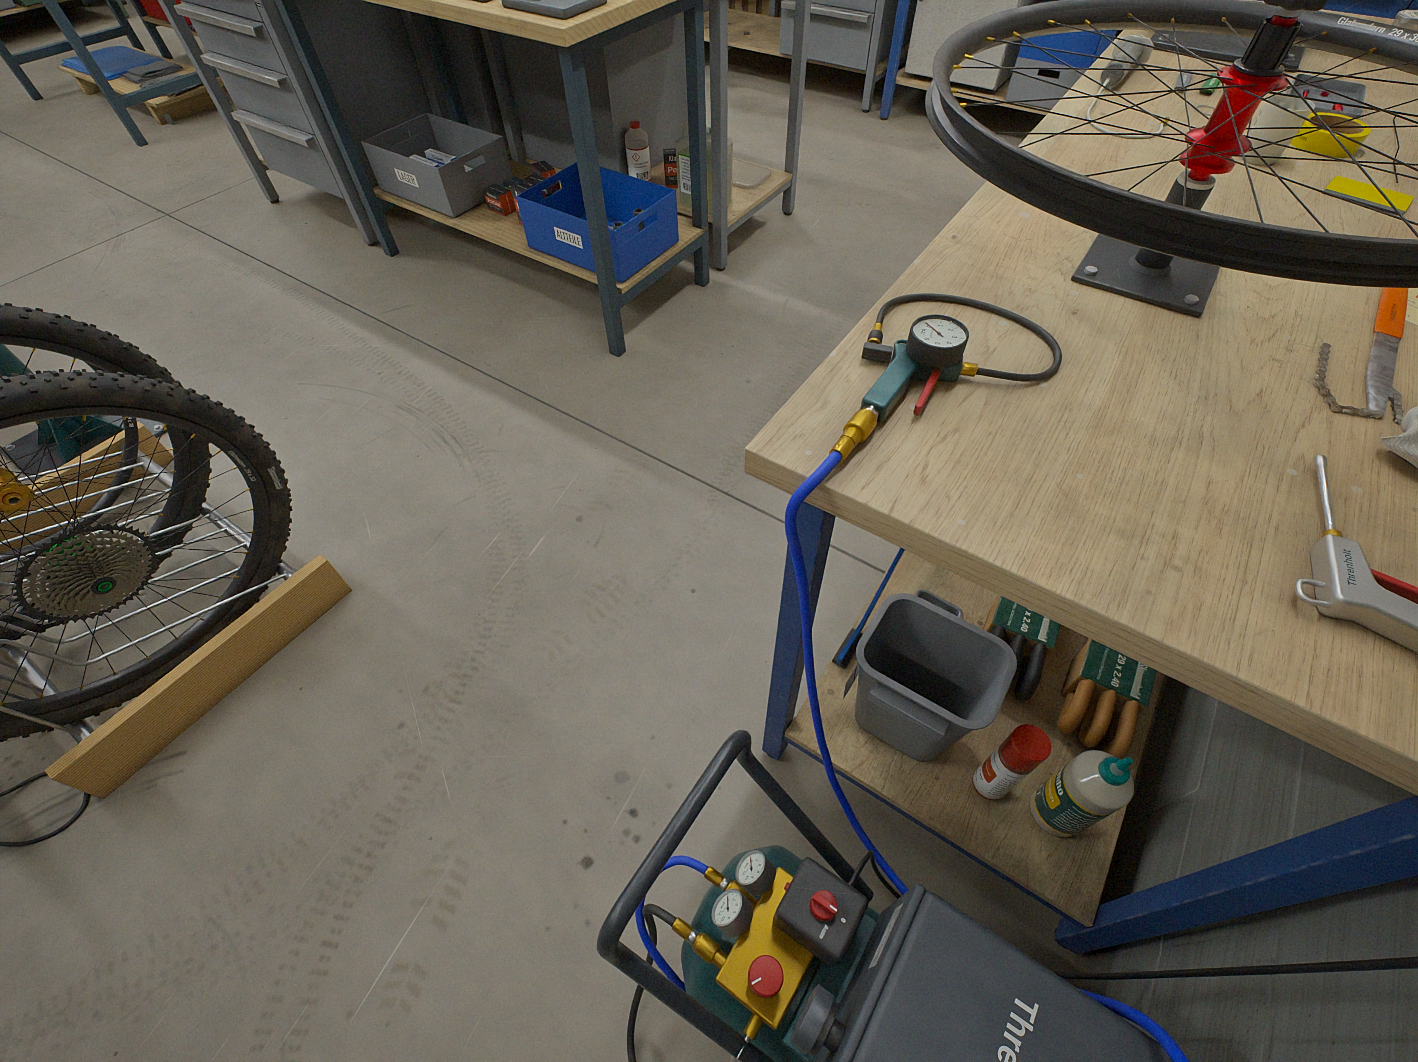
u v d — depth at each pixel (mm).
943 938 664
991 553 565
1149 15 858
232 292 2420
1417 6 2119
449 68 2413
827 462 611
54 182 3006
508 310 2321
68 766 1220
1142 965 948
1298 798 808
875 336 722
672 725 1383
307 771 1335
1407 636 496
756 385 2050
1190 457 631
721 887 873
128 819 1283
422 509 1760
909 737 1093
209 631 1436
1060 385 698
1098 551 564
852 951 834
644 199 2124
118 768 1303
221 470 1861
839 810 1273
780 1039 819
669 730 1376
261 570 1464
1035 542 571
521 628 1531
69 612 1150
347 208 2804
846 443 622
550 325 2262
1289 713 487
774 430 662
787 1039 781
